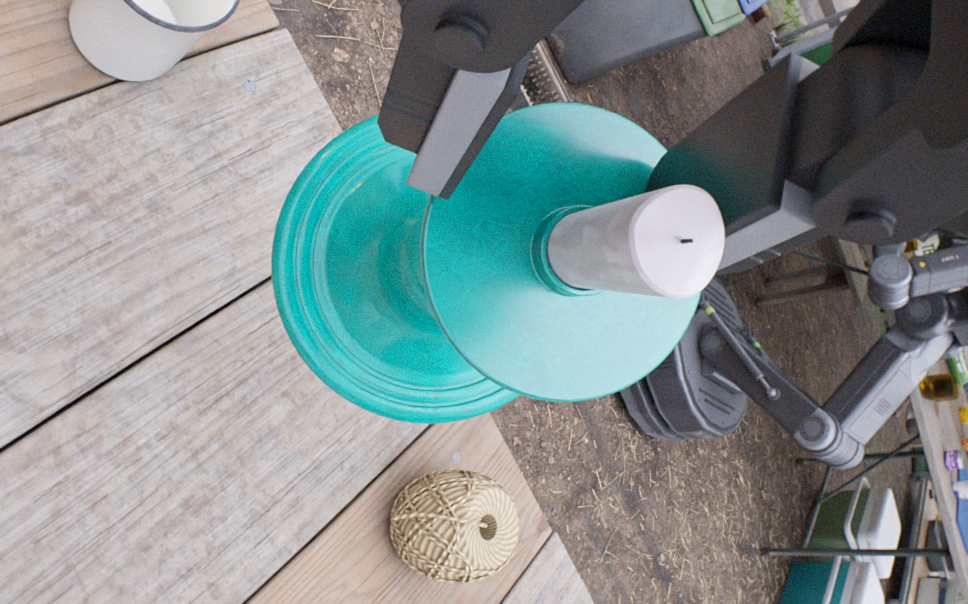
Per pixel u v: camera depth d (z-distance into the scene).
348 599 0.465
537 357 0.114
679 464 2.294
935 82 0.051
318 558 0.457
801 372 3.210
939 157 0.055
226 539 0.419
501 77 0.073
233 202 0.470
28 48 0.395
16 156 0.381
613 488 2.027
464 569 0.453
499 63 0.067
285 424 0.462
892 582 3.776
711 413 1.985
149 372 0.410
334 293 0.219
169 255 0.433
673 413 1.977
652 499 2.151
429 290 0.112
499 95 0.074
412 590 0.500
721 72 3.281
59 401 0.373
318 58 1.619
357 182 0.221
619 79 2.549
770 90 0.083
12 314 0.365
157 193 0.435
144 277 0.419
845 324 3.852
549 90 2.043
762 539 2.636
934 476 1.964
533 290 0.114
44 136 0.394
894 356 1.574
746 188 0.081
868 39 0.069
